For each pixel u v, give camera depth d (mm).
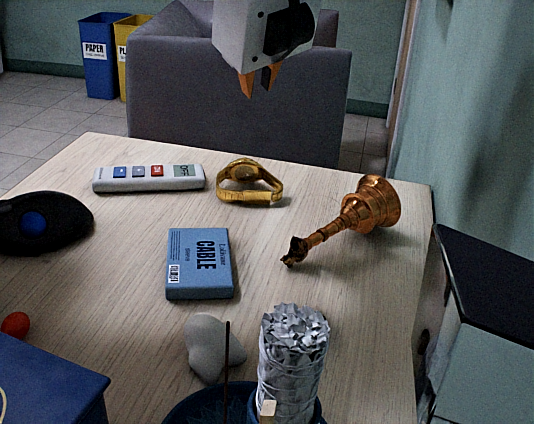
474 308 134
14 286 543
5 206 579
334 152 1701
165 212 687
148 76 1616
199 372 444
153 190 729
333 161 1718
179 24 1858
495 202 417
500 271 171
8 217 577
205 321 455
